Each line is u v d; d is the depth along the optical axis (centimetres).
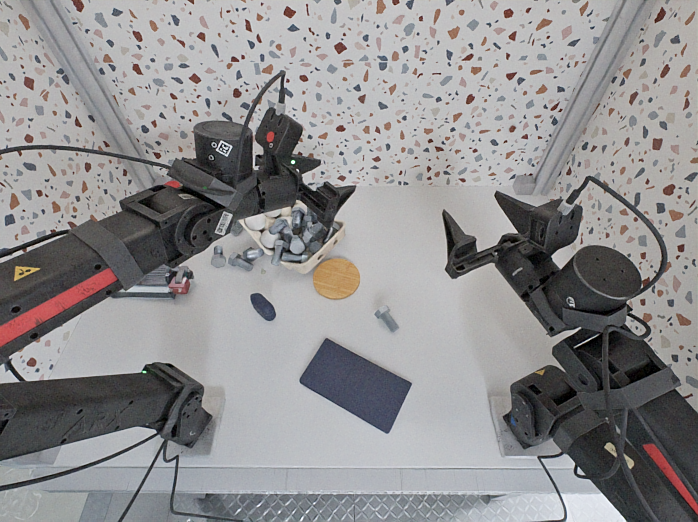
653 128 58.9
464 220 86.8
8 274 27.3
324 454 56.5
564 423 44.5
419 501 118.6
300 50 68.1
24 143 59.5
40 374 62.5
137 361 65.9
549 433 48.1
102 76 72.2
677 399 33.9
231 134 38.6
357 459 56.0
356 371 63.5
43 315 28.0
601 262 35.0
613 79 68.0
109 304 73.3
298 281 76.4
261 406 60.9
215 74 71.7
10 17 57.1
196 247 39.1
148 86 73.7
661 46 57.3
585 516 115.9
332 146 84.9
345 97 75.4
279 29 65.3
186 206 36.2
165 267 71.8
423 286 75.4
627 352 35.8
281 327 69.9
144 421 43.7
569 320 36.9
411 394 62.0
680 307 54.0
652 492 38.1
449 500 118.7
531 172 90.8
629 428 35.1
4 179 56.1
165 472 55.4
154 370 47.7
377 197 91.9
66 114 68.2
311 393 62.2
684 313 53.4
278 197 46.6
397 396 60.9
